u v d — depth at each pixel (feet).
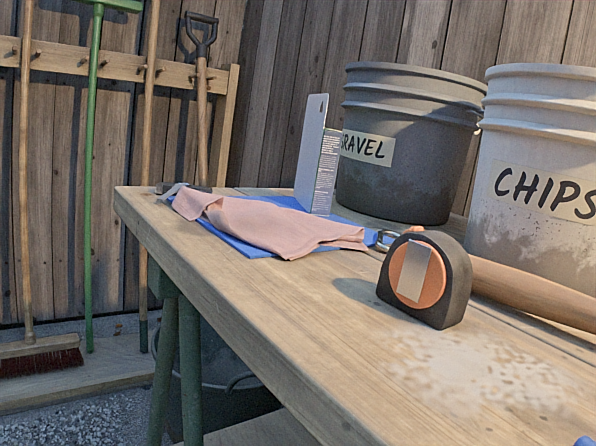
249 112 5.218
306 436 2.717
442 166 2.057
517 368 0.858
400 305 1.075
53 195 4.550
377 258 1.511
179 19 4.835
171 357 1.857
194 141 5.417
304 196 2.081
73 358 4.194
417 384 0.760
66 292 4.948
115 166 4.894
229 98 5.047
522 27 2.440
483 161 1.617
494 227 1.522
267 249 1.338
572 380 0.829
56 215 4.632
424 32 3.067
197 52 4.623
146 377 4.308
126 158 4.948
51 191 4.523
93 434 3.517
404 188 2.071
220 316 1.035
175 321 1.756
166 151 5.230
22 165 3.695
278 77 4.681
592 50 2.119
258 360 0.892
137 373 4.265
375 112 2.046
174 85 4.610
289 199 2.223
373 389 0.728
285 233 1.468
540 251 1.382
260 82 4.992
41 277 4.710
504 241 1.482
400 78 1.934
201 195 1.664
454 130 2.010
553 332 1.066
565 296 1.035
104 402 3.950
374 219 2.124
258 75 5.026
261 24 4.949
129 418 3.814
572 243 1.322
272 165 4.824
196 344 1.599
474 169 2.793
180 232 1.433
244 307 0.969
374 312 1.049
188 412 1.605
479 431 0.642
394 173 2.062
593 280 1.342
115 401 3.999
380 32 3.429
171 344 1.810
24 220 3.778
